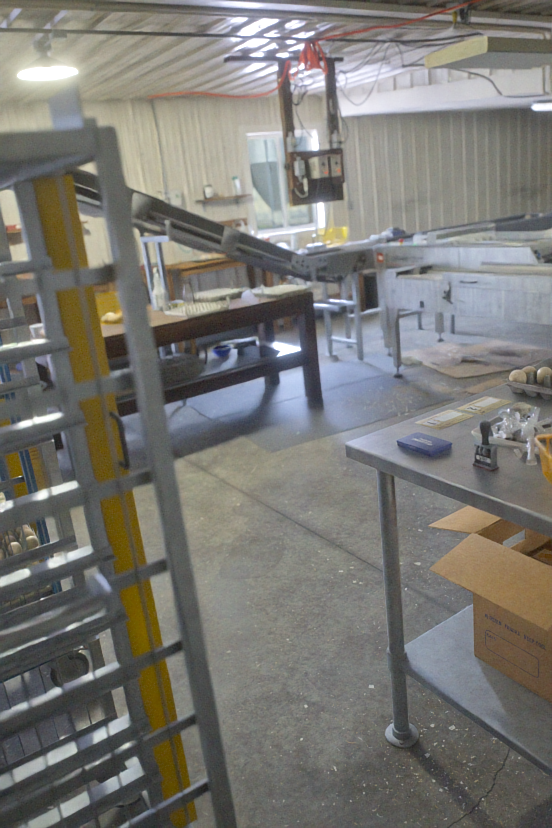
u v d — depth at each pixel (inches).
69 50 162.12
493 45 164.06
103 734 49.39
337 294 309.75
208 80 224.37
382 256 213.86
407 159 324.10
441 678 64.12
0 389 53.34
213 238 203.66
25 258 234.36
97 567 46.56
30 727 44.90
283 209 293.57
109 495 31.55
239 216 278.68
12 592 42.90
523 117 365.03
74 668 83.02
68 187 40.33
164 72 202.83
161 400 30.92
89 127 26.80
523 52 171.41
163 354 200.49
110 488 31.51
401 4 155.75
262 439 161.79
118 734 49.59
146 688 50.72
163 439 31.38
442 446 56.83
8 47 152.50
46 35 146.36
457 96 231.76
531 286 152.85
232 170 272.73
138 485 32.25
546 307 151.60
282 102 197.96
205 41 169.32
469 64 183.47
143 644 49.78
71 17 135.24
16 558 56.84
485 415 64.35
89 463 44.20
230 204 275.25
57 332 41.35
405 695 68.96
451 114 333.72
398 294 189.95
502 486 49.65
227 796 38.18
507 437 55.81
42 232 39.74
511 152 365.03
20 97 215.19
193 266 251.24
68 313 41.88
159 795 52.96
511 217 278.31
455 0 156.07
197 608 34.38
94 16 136.50
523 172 373.82
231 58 185.72
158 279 176.43
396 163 320.63
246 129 271.60
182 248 266.96
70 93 31.23
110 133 27.25
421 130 325.50
